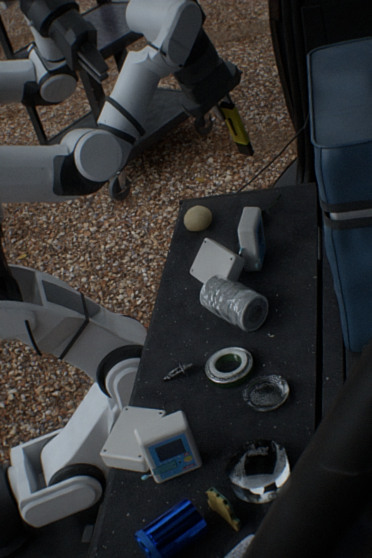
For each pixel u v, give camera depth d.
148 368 1.164
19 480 1.707
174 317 1.247
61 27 1.217
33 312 1.418
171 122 3.410
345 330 1.058
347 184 0.896
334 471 0.230
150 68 1.142
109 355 1.551
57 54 1.434
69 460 1.689
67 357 1.532
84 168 1.104
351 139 0.875
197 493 0.950
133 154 3.280
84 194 1.127
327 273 1.236
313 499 0.239
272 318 1.183
